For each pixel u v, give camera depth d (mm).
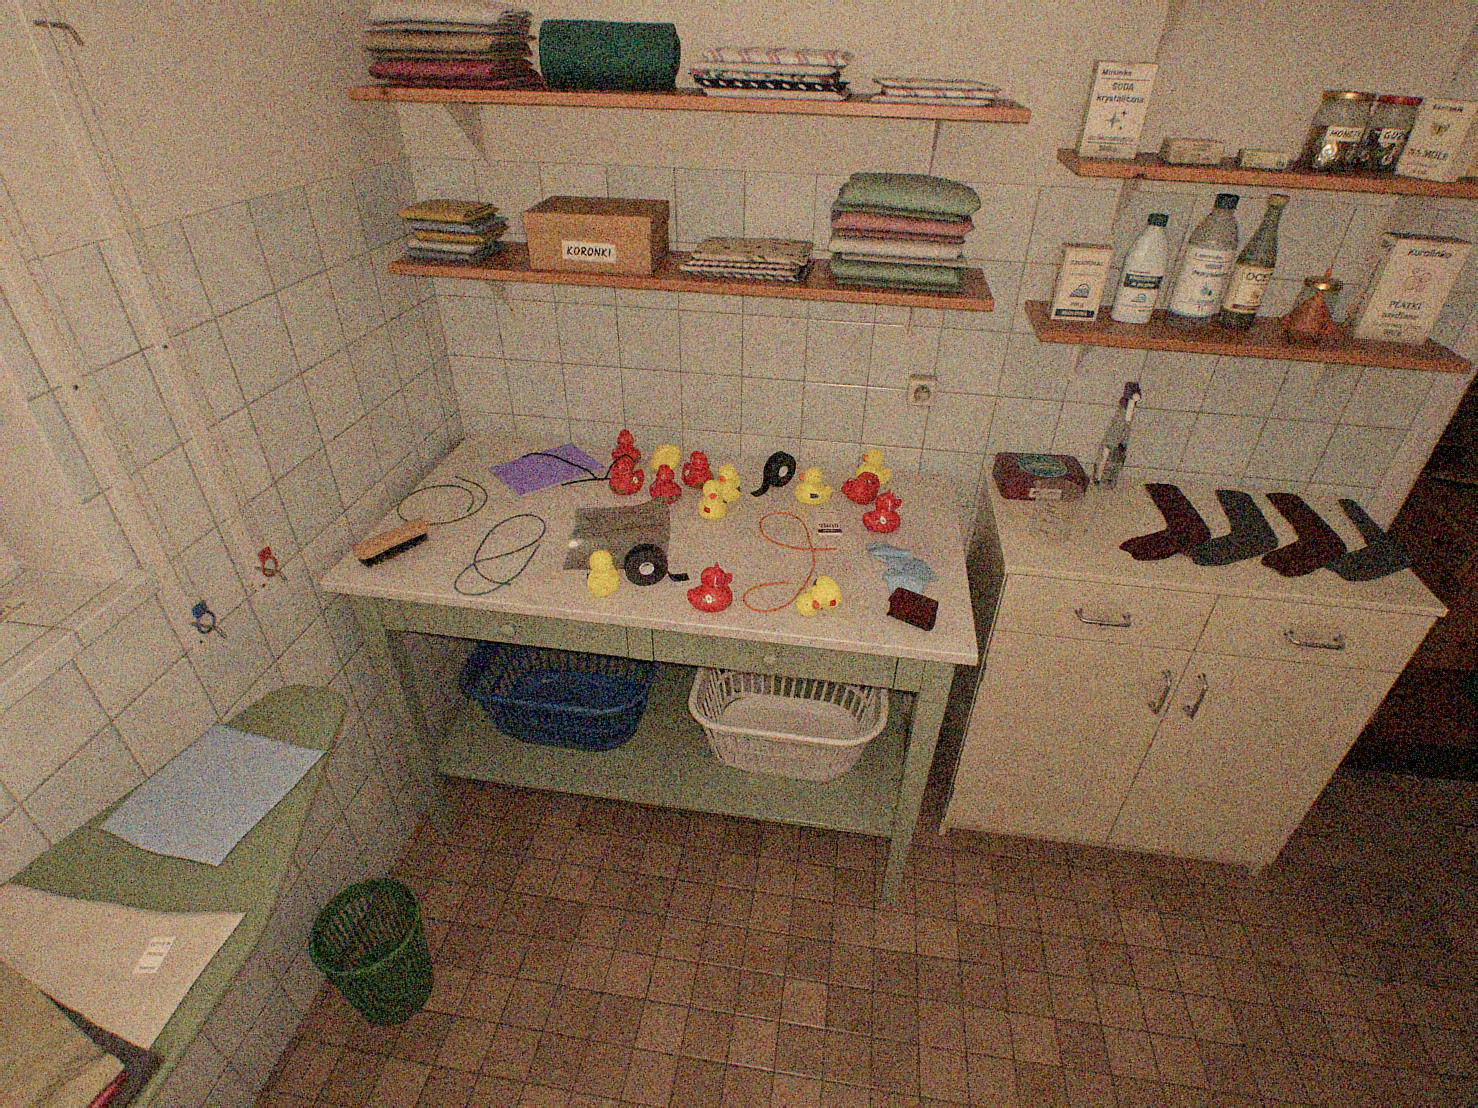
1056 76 1460
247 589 1378
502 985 1723
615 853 2008
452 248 1610
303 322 1449
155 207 1118
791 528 1721
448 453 2036
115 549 1112
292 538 1481
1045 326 1541
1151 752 1771
